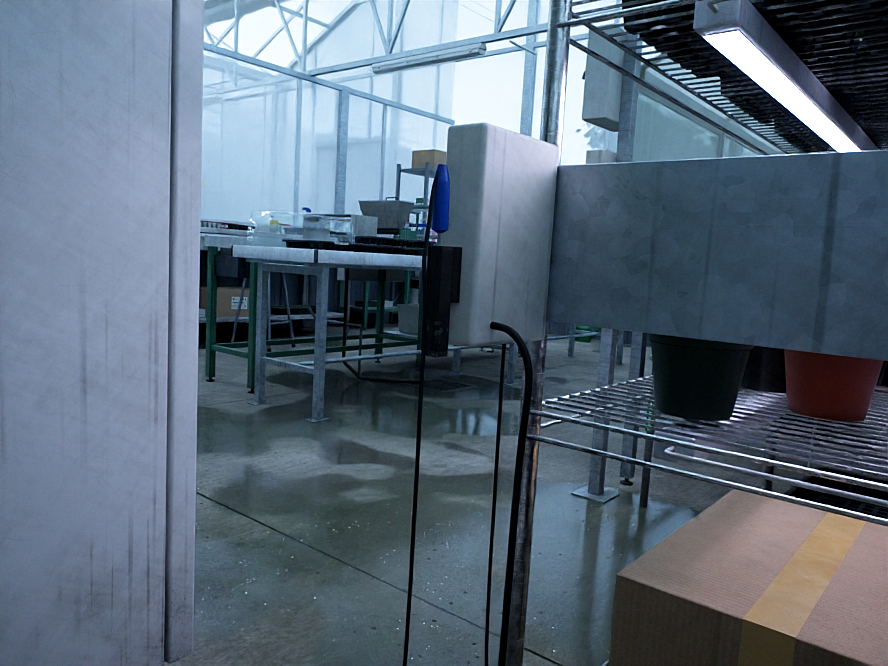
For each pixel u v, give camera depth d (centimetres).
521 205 65.1
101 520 94.4
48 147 83.8
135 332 95.0
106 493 94.5
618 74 212.7
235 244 358.8
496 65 801.5
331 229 713.0
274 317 576.7
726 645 69.2
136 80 91.1
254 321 356.3
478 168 60.1
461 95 836.1
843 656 62.5
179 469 103.1
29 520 87.1
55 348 87.2
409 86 888.7
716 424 74.1
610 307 66.8
